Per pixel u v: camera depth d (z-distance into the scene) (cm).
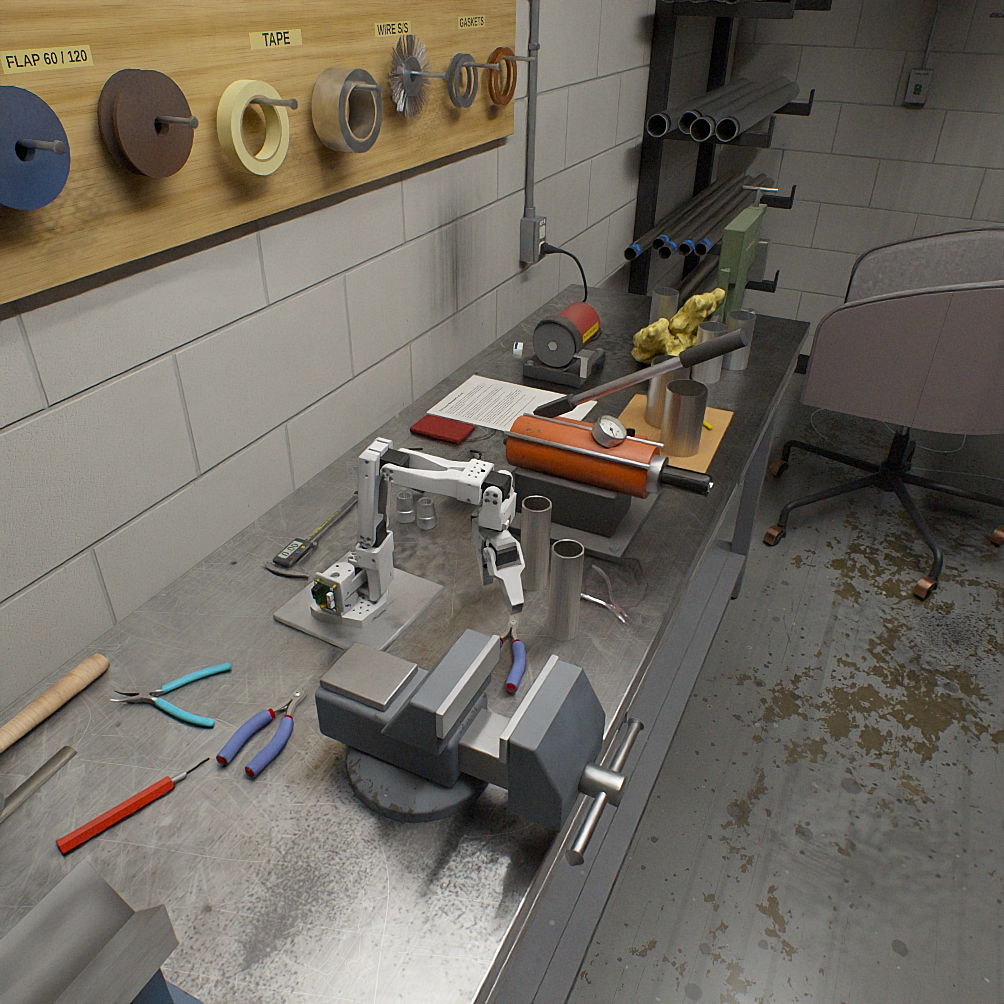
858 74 342.5
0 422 94.5
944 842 190.4
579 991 161.5
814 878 182.4
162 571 123.7
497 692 105.1
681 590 125.5
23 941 57.3
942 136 340.2
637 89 259.0
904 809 197.8
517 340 205.1
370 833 87.7
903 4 325.0
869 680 233.8
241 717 101.0
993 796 201.3
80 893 60.7
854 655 242.4
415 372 177.3
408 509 135.7
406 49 142.5
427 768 88.5
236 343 125.9
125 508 114.2
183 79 102.7
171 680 106.1
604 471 126.9
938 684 232.9
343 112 121.9
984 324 224.4
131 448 112.6
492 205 190.3
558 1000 142.8
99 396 105.8
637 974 164.4
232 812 89.7
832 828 193.1
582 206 241.4
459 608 118.8
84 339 101.7
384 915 80.2
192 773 93.9
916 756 211.3
